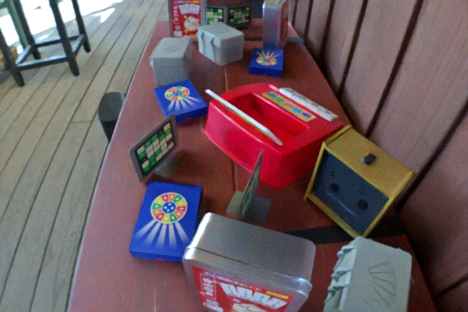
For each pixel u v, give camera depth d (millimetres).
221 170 394
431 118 311
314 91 543
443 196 307
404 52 366
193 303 267
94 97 1322
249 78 566
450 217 293
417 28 329
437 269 297
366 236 324
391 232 327
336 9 575
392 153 421
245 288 187
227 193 367
